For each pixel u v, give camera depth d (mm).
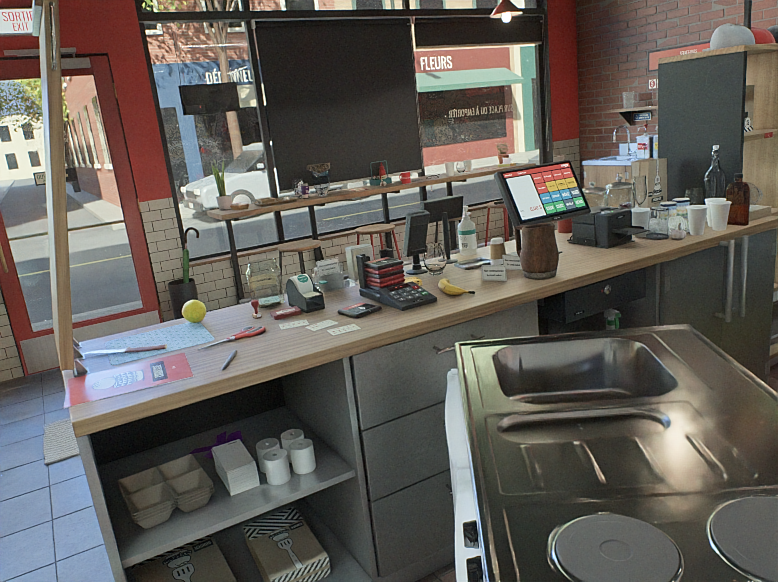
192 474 1778
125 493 1711
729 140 2816
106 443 2017
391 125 5606
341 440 1875
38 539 2505
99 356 1796
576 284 2089
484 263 2353
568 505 928
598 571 782
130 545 1588
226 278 5024
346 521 2004
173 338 1883
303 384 2074
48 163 1578
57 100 1451
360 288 2116
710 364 1342
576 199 2374
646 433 1128
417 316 1846
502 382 1579
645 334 1559
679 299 2410
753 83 3065
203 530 1624
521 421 1219
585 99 6508
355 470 1828
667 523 865
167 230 4729
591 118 6491
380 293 1994
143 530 1645
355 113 5410
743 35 2787
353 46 5295
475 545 918
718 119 2839
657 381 1410
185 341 1842
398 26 5472
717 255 2485
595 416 1208
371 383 1761
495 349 1569
